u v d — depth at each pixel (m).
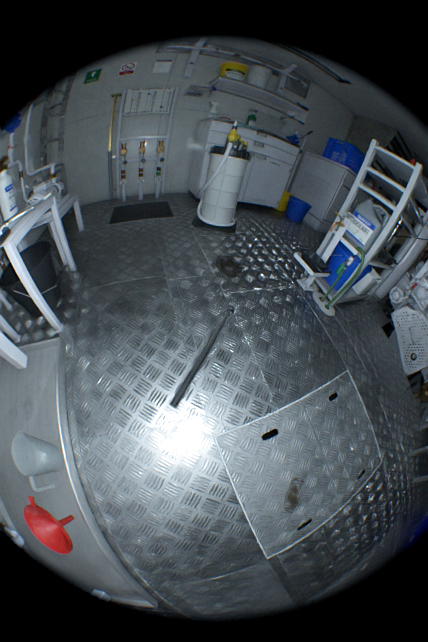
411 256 0.814
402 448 0.494
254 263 1.050
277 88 0.567
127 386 0.541
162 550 0.236
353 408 0.624
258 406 0.584
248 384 0.625
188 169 1.463
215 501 0.382
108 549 0.170
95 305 0.687
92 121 0.568
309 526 0.317
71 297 0.684
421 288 0.744
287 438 0.530
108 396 0.507
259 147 1.089
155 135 0.991
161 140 1.076
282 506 0.380
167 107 0.731
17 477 0.191
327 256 0.837
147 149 1.117
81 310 0.659
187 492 0.389
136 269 0.848
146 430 0.478
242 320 0.782
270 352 0.717
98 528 0.224
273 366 0.683
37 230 0.875
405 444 0.506
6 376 0.387
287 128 1.110
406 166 0.217
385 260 0.781
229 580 0.157
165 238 1.050
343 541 0.223
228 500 0.388
